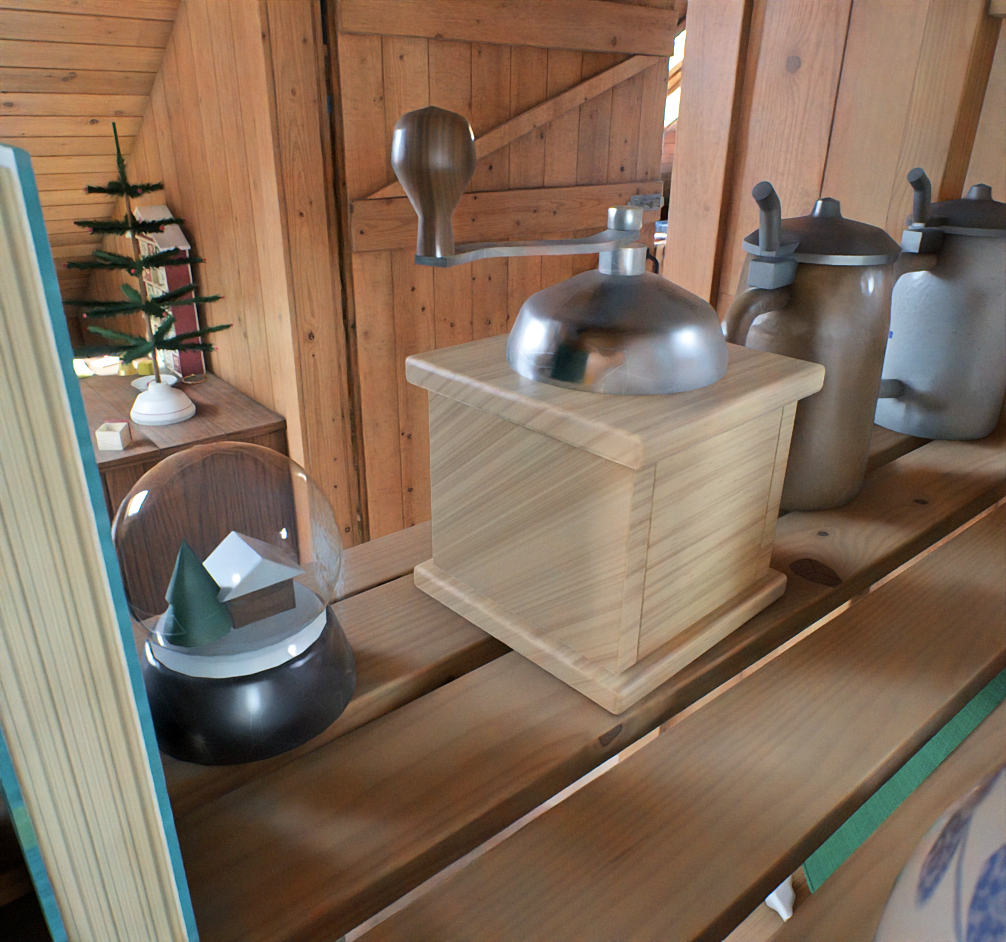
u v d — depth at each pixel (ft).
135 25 5.942
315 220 5.579
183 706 0.896
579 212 7.102
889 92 2.346
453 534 1.169
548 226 6.927
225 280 6.567
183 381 7.064
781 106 2.604
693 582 1.064
